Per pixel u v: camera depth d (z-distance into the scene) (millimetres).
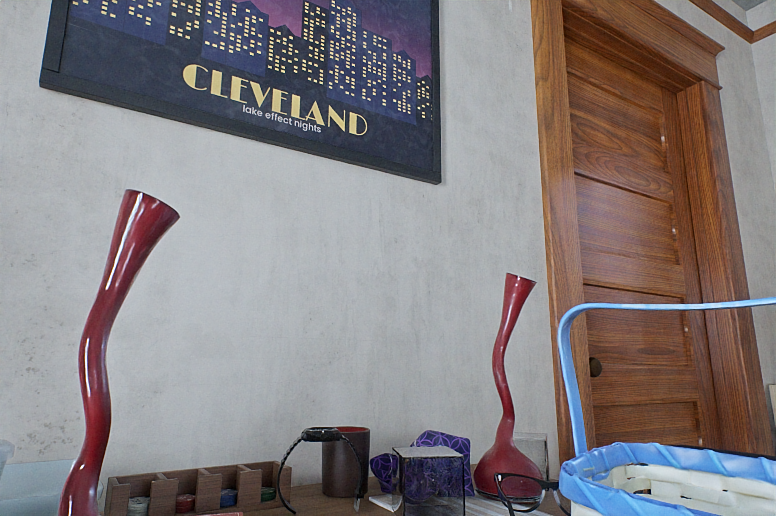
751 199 2018
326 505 694
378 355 979
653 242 1753
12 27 747
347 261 979
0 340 675
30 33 758
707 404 1721
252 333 855
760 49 2270
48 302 710
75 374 712
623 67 1825
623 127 1782
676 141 1938
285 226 922
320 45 1016
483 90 1280
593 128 1681
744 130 2100
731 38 2198
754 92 2229
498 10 1370
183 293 807
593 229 1581
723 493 382
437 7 1212
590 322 1491
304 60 989
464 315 1114
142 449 739
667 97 1962
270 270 892
